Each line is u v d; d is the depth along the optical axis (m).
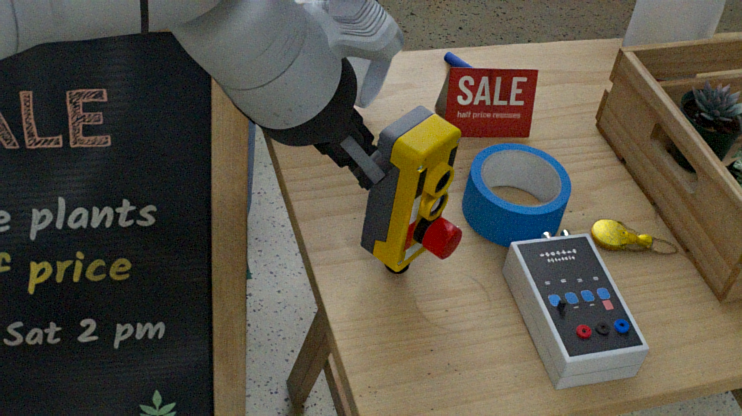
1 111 1.019
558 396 0.880
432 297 0.944
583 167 1.104
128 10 0.492
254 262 1.752
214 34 0.567
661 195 1.051
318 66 0.628
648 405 0.905
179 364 1.224
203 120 1.071
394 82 1.169
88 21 0.487
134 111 1.050
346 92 0.666
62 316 1.156
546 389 0.884
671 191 1.033
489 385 0.880
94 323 1.170
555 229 1.010
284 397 1.562
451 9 2.393
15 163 1.050
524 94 1.103
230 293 1.180
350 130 0.687
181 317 1.190
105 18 0.490
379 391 0.861
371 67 1.118
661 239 1.036
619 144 1.113
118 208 1.102
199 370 1.235
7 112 1.020
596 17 2.454
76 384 1.208
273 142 1.070
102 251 1.125
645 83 1.048
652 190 1.065
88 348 1.186
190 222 1.129
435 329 0.917
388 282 0.951
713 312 0.974
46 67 1.006
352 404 0.860
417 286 0.952
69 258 1.120
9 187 1.062
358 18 0.642
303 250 0.977
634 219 1.055
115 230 1.115
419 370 0.882
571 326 0.885
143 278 1.153
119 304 1.164
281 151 1.061
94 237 1.114
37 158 1.053
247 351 1.616
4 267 1.109
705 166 0.973
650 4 1.151
